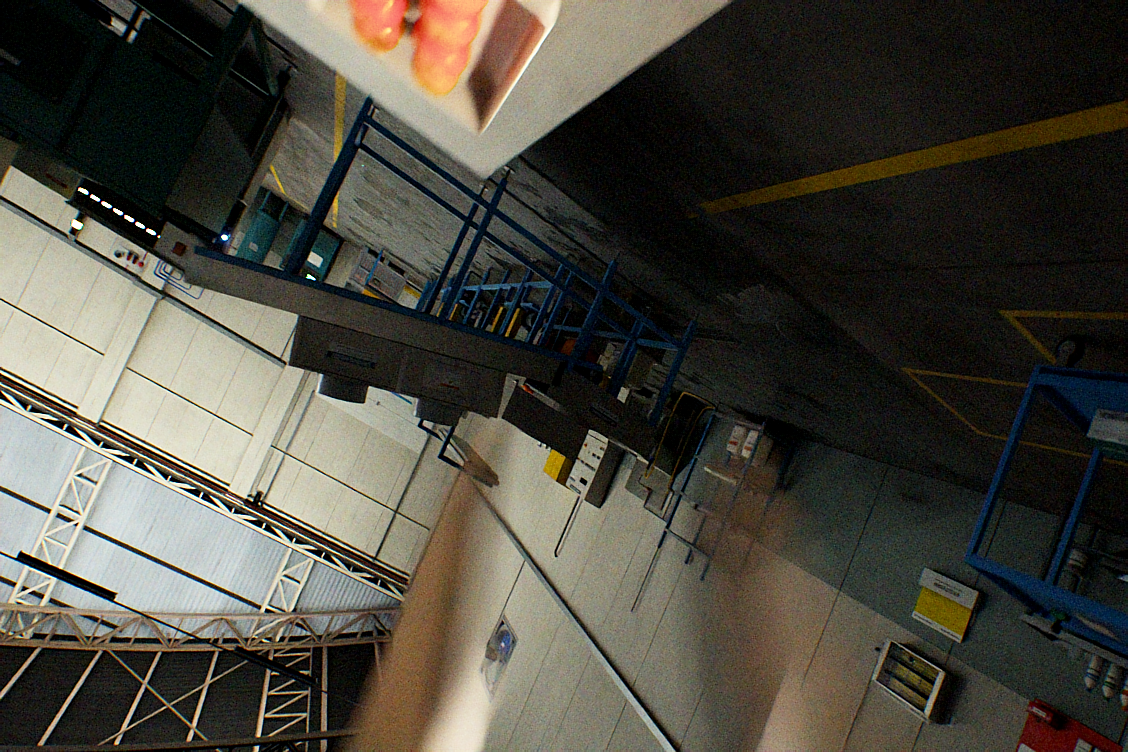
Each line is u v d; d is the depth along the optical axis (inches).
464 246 318.75
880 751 196.11
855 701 209.99
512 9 25.25
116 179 130.87
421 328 173.05
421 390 173.64
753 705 2.72
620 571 361.63
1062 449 137.94
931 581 201.70
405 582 696.18
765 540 3.22
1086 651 159.15
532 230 220.83
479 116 34.43
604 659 334.84
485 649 471.61
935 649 194.53
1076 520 103.76
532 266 212.18
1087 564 160.65
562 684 364.90
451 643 2.79
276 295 161.00
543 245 180.27
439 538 3.13
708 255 152.73
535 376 184.12
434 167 169.43
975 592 188.60
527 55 24.78
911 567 212.43
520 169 171.88
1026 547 183.90
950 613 193.78
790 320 160.84
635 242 173.34
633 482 386.61
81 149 128.56
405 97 41.78
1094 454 105.23
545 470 461.37
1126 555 162.10
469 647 2.84
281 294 161.37
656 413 194.62
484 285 321.70
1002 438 151.71
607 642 344.29
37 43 124.83
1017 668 173.21
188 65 237.89
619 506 391.52
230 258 155.85
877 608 217.02
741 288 160.02
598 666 342.29
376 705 2.53
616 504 395.55
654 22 21.47
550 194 176.67
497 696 425.84
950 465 194.55
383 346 169.75
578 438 227.20
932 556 207.64
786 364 196.17
